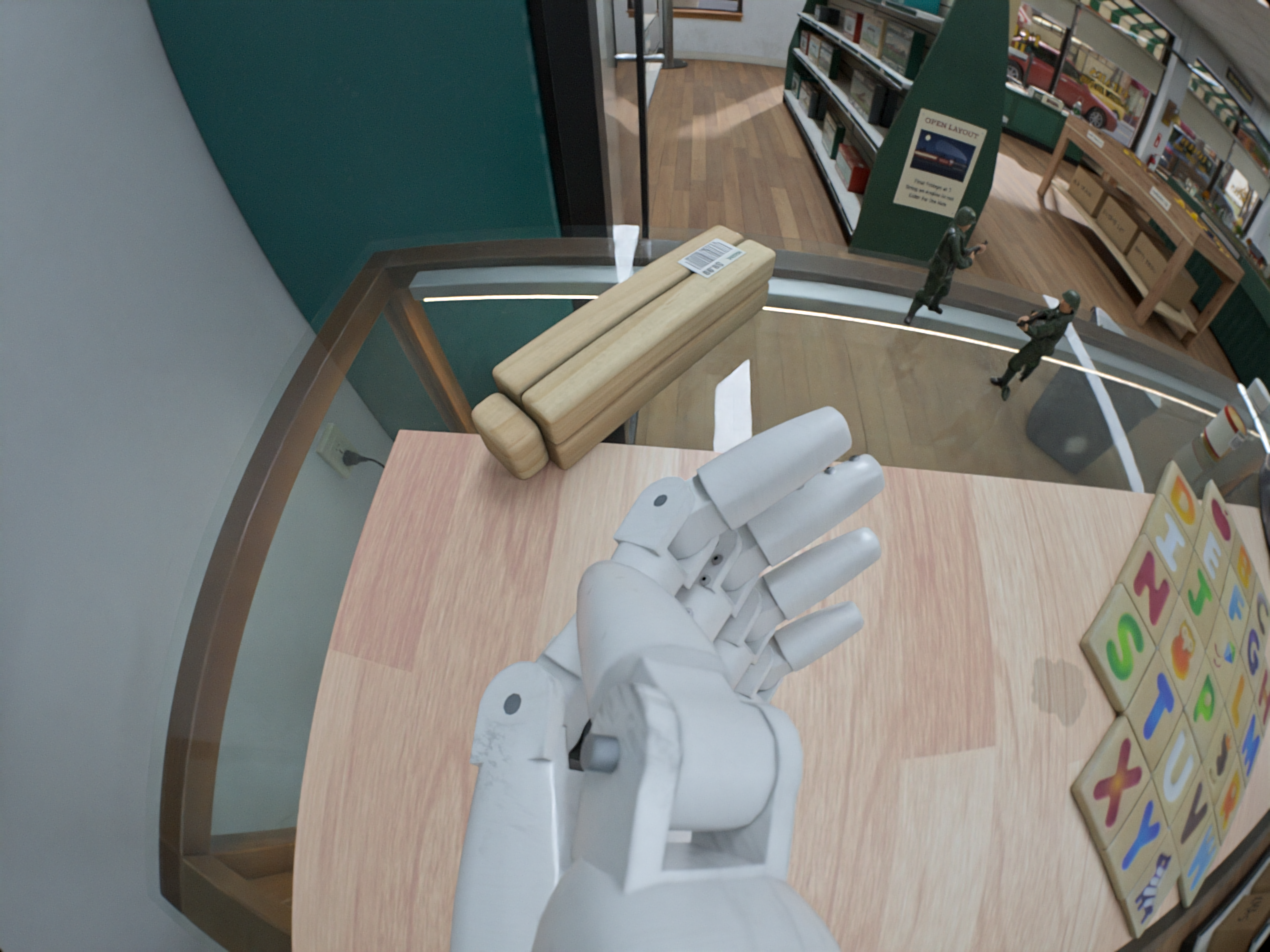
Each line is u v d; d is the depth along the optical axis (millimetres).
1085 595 178
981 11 755
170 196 379
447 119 433
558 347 214
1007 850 122
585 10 321
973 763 148
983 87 1007
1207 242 990
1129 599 164
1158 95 1858
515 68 380
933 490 217
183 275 450
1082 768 132
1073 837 114
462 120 435
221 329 551
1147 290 1620
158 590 450
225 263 527
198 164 407
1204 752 98
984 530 204
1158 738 119
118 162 266
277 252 601
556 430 201
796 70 2656
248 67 317
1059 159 2084
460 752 167
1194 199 1589
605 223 559
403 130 441
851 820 145
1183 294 1446
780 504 100
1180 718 119
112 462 372
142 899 220
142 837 287
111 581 364
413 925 124
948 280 256
